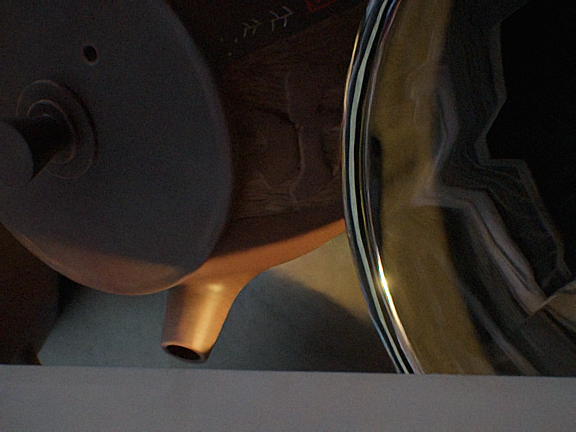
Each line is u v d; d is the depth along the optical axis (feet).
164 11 0.752
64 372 0.268
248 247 0.852
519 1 0.620
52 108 0.805
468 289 0.616
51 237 0.881
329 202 0.858
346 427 0.244
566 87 0.700
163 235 0.824
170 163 0.791
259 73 0.781
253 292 1.172
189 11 0.761
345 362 1.148
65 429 0.239
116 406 0.249
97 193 0.828
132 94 0.780
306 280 1.132
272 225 0.841
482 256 0.629
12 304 1.172
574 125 0.709
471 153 0.623
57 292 1.239
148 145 0.791
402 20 0.516
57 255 0.892
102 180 0.820
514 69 0.645
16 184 0.794
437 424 0.246
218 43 0.766
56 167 0.831
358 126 0.539
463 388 0.264
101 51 0.778
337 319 1.132
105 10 0.769
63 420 0.242
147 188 0.807
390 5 0.507
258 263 0.886
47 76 0.806
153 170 0.798
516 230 0.654
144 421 0.243
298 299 1.146
